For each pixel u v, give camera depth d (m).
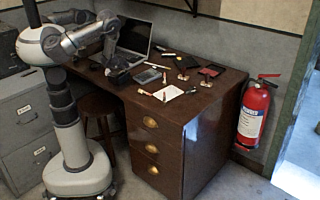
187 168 1.437
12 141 1.572
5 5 1.791
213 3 1.531
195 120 1.239
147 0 1.861
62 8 2.101
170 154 1.394
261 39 1.432
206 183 1.788
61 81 1.277
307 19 1.240
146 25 1.681
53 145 1.812
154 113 1.271
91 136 2.232
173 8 1.738
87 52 1.850
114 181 1.695
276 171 1.860
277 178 1.827
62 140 1.464
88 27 1.087
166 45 1.926
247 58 1.537
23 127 1.594
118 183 1.827
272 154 1.710
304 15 1.244
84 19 1.531
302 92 1.497
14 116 1.526
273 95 1.528
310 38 1.266
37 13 1.130
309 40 1.272
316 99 2.608
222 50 1.627
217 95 1.368
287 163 1.939
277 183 1.796
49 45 1.038
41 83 1.580
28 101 1.559
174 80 1.504
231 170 1.900
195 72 1.577
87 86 2.572
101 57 1.291
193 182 1.583
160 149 1.438
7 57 1.596
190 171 1.485
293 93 1.440
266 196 1.717
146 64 1.678
